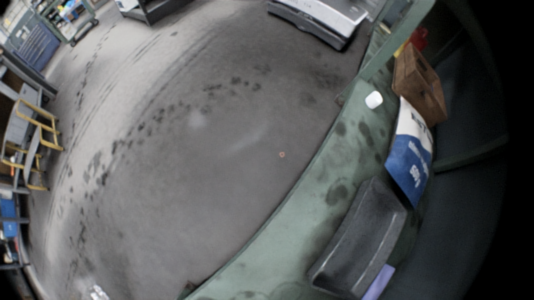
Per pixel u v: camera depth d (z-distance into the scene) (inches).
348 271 10.45
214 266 17.88
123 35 32.51
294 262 11.33
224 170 21.53
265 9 32.63
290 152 22.07
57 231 16.86
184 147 22.45
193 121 23.51
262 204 20.26
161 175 21.38
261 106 24.01
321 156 13.89
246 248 11.89
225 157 22.00
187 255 18.28
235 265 11.41
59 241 16.12
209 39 28.70
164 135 23.00
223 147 22.38
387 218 11.69
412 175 10.09
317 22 25.25
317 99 24.39
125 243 18.26
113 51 30.43
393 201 11.04
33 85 15.84
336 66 26.72
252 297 10.35
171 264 17.76
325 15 21.45
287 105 24.05
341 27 21.15
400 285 7.37
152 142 22.73
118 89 26.06
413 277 6.27
